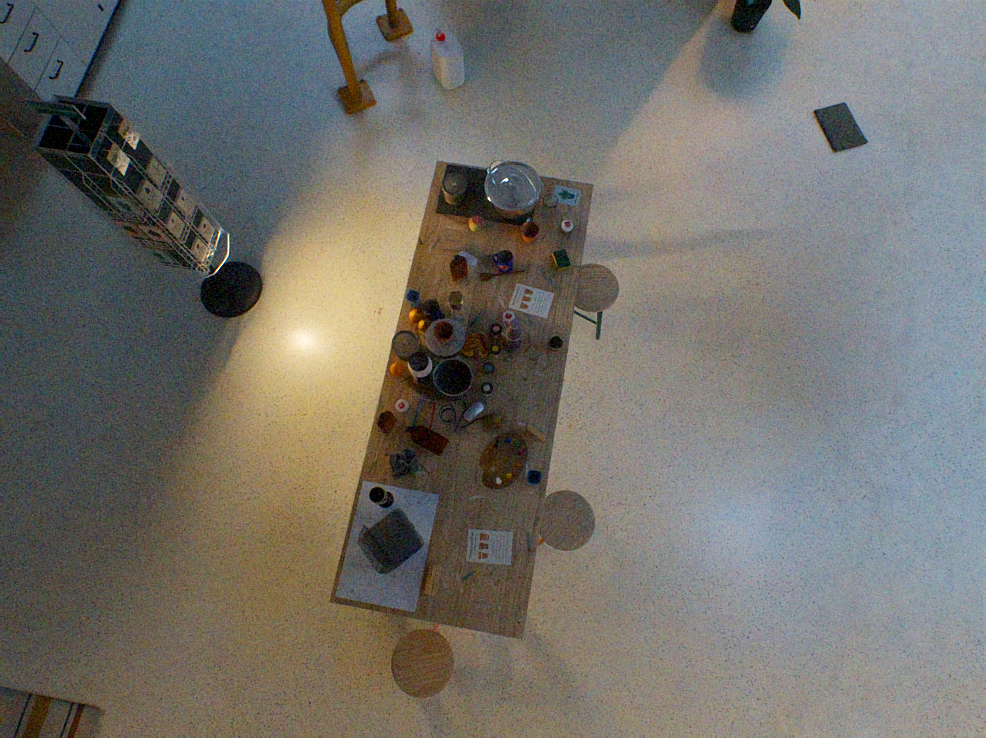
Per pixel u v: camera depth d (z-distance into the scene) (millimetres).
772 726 3426
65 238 4343
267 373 4043
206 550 3720
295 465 3866
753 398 3973
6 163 4527
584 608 3611
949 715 3436
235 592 3649
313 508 3788
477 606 2906
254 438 3918
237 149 4549
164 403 3989
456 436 3143
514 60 4769
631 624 3584
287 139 4572
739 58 4760
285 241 4325
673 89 4680
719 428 3917
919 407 3948
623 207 4386
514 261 3428
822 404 3958
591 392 3991
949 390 3979
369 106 4643
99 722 3451
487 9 4917
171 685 3506
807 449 3874
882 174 4451
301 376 4036
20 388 4025
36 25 4154
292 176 4479
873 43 4793
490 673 3513
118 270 4268
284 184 4460
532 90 4686
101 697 3491
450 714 3454
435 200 3544
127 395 4006
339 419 3950
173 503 3803
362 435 3919
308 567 3688
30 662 3546
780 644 3547
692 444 3888
